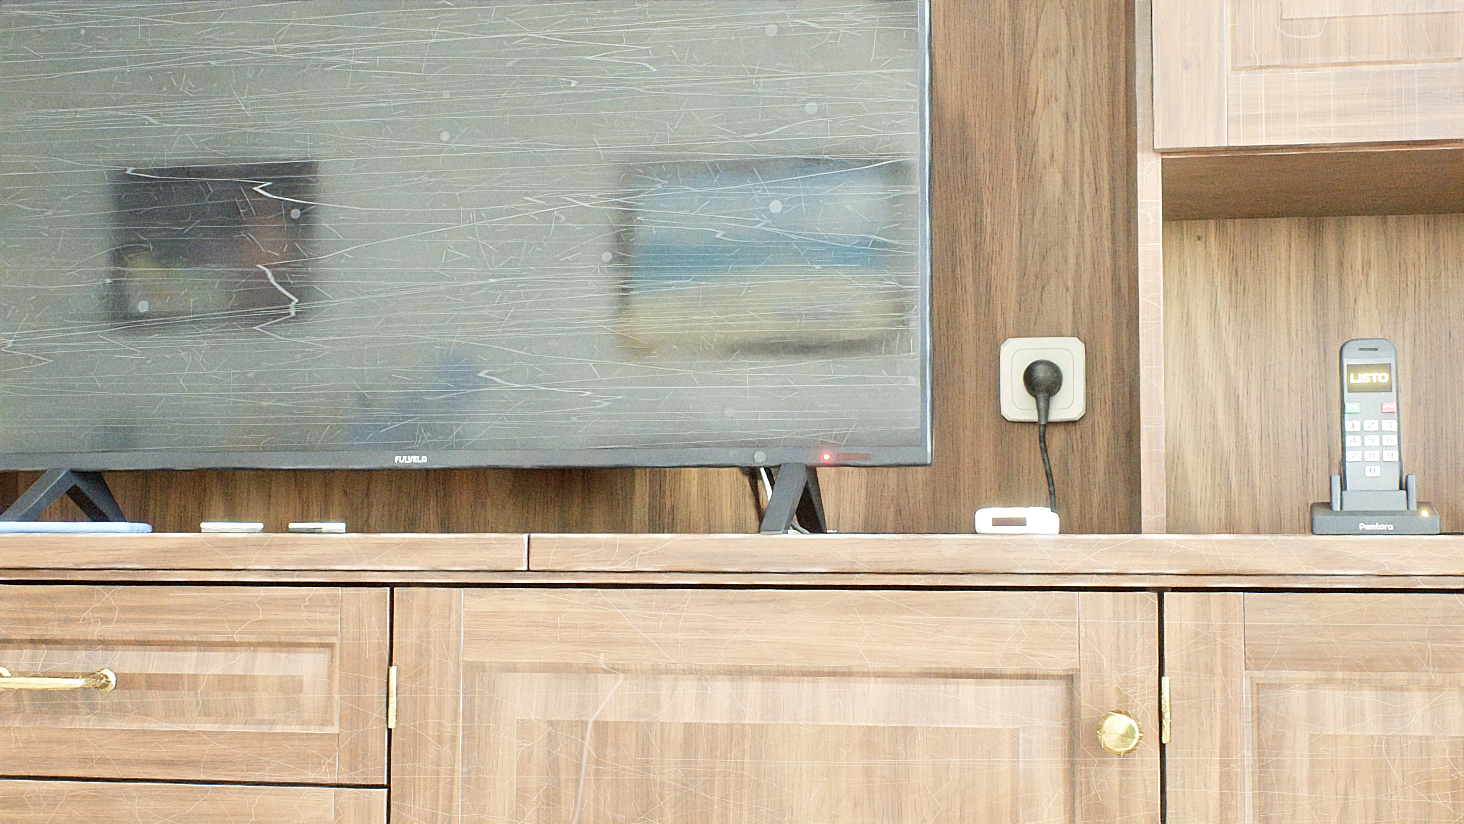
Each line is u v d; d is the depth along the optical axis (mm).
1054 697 1522
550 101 1814
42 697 1667
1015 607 1526
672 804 1563
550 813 1580
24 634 1670
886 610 1543
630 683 1582
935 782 1528
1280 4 1624
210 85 1888
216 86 1886
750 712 1559
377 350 1832
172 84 1896
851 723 1543
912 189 1737
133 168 1898
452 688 1600
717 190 1774
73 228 1907
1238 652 1494
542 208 1808
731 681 1569
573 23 1815
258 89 1877
